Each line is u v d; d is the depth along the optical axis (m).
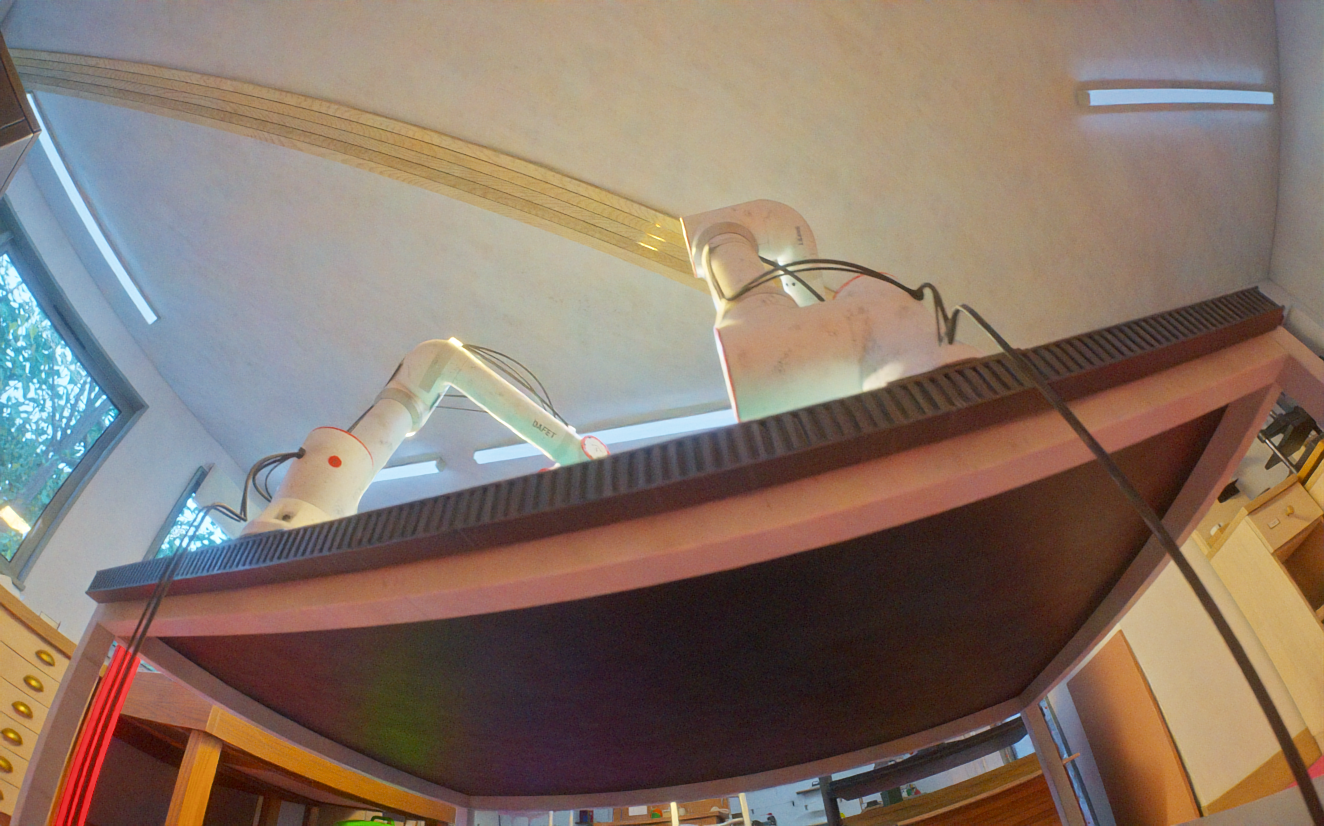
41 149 1.388
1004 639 0.719
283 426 2.865
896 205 1.916
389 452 0.899
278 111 1.530
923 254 2.021
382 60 1.524
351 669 0.572
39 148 1.380
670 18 1.544
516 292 2.161
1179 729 0.925
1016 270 2.055
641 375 2.439
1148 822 0.929
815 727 0.878
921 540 0.465
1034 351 0.357
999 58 1.583
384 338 2.354
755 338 0.537
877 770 1.442
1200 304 0.337
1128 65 1.523
